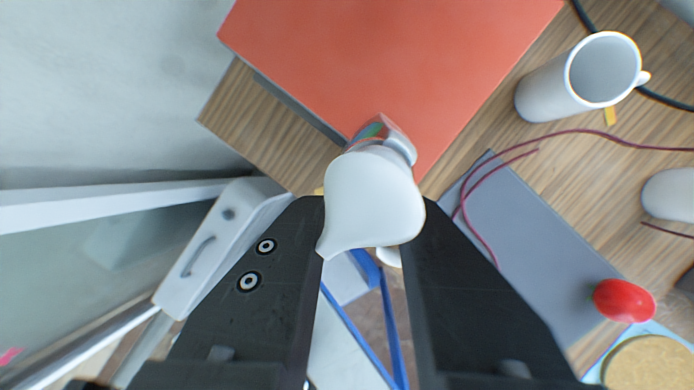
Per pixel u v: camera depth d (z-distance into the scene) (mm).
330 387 468
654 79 352
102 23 361
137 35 410
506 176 379
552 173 378
